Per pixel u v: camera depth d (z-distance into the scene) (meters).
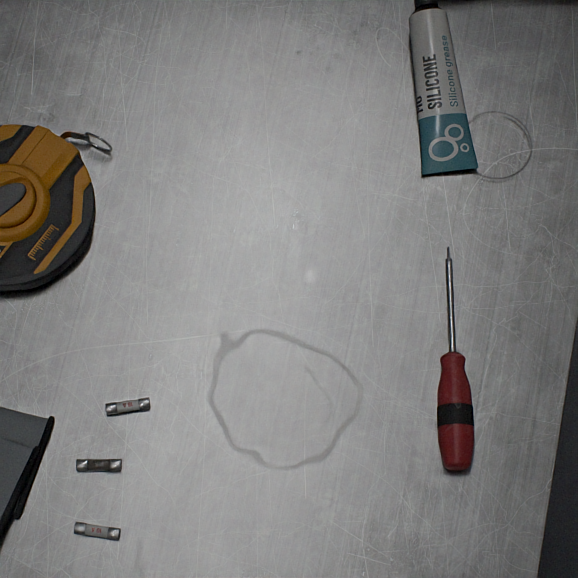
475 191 1.378
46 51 1.417
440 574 1.270
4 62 1.413
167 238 1.361
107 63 1.414
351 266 1.354
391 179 1.381
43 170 1.355
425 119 1.382
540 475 1.297
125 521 1.282
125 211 1.368
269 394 1.317
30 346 1.329
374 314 1.341
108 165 1.382
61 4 1.433
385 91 1.408
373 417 1.312
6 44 1.419
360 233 1.364
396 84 1.410
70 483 1.291
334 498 1.290
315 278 1.350
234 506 1.287
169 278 1.349
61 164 1.356
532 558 1.275
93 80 1.408
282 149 1.389
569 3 1.438
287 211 1.370
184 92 1.406
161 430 1.306
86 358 1.326
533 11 1.435
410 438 1.306
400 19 1.431
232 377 1.322
